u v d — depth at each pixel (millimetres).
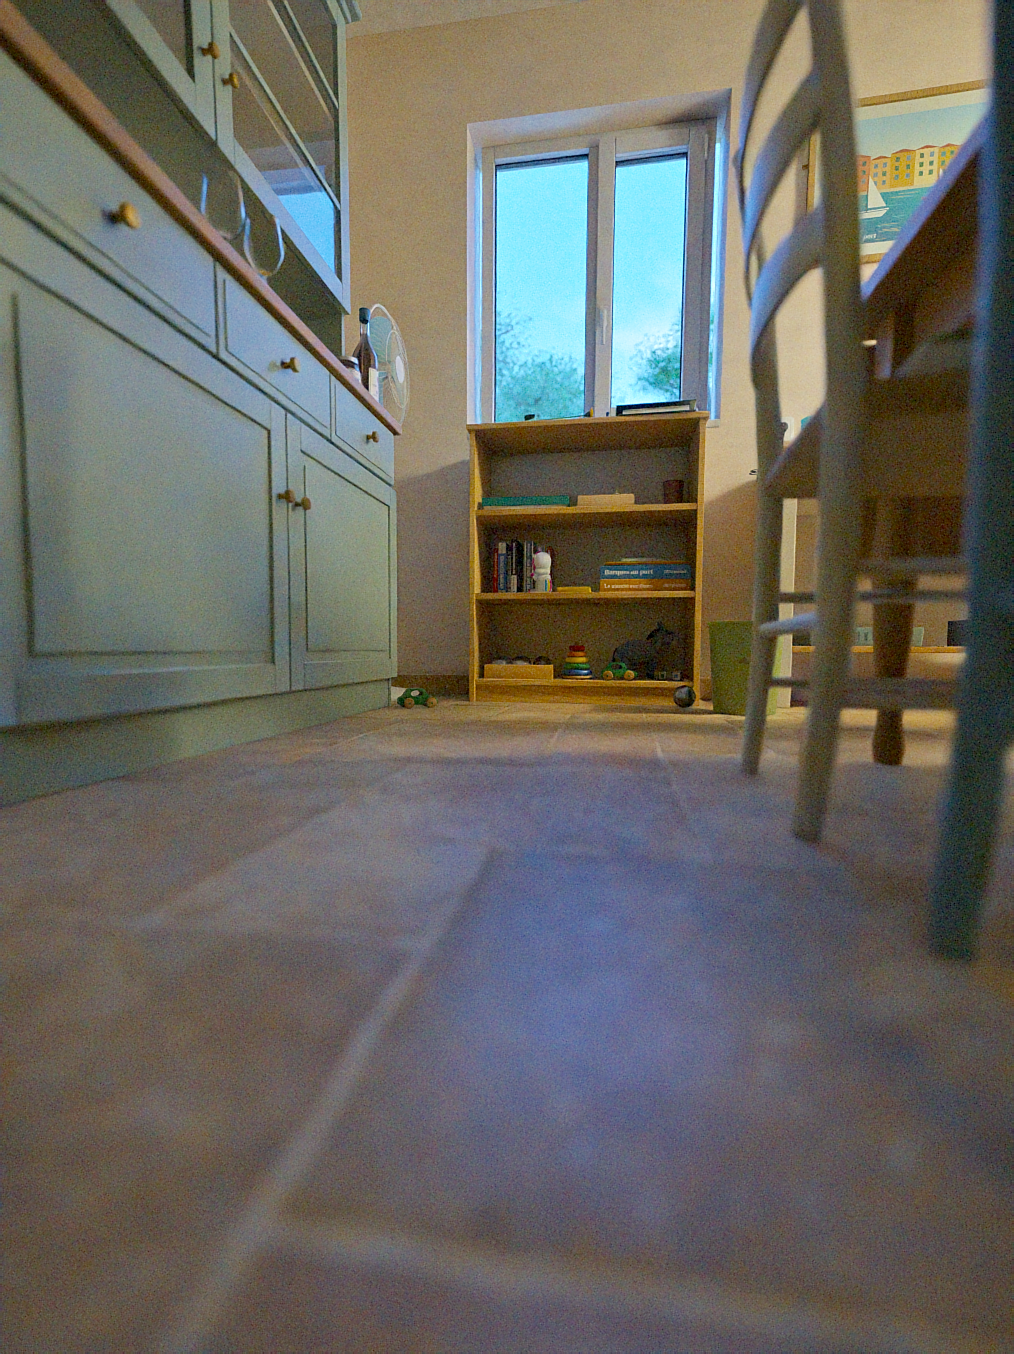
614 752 1185
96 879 535
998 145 383
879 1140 258
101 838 647
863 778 965
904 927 452
